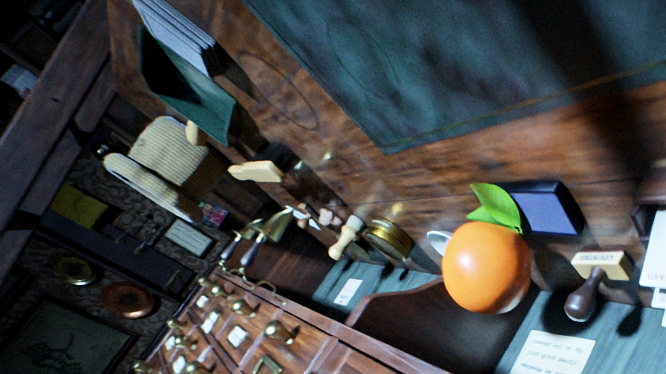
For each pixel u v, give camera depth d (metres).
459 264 0.393
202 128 0.639
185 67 0.542
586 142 0.301
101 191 2.049
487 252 0.387
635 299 0.476
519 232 0.449
